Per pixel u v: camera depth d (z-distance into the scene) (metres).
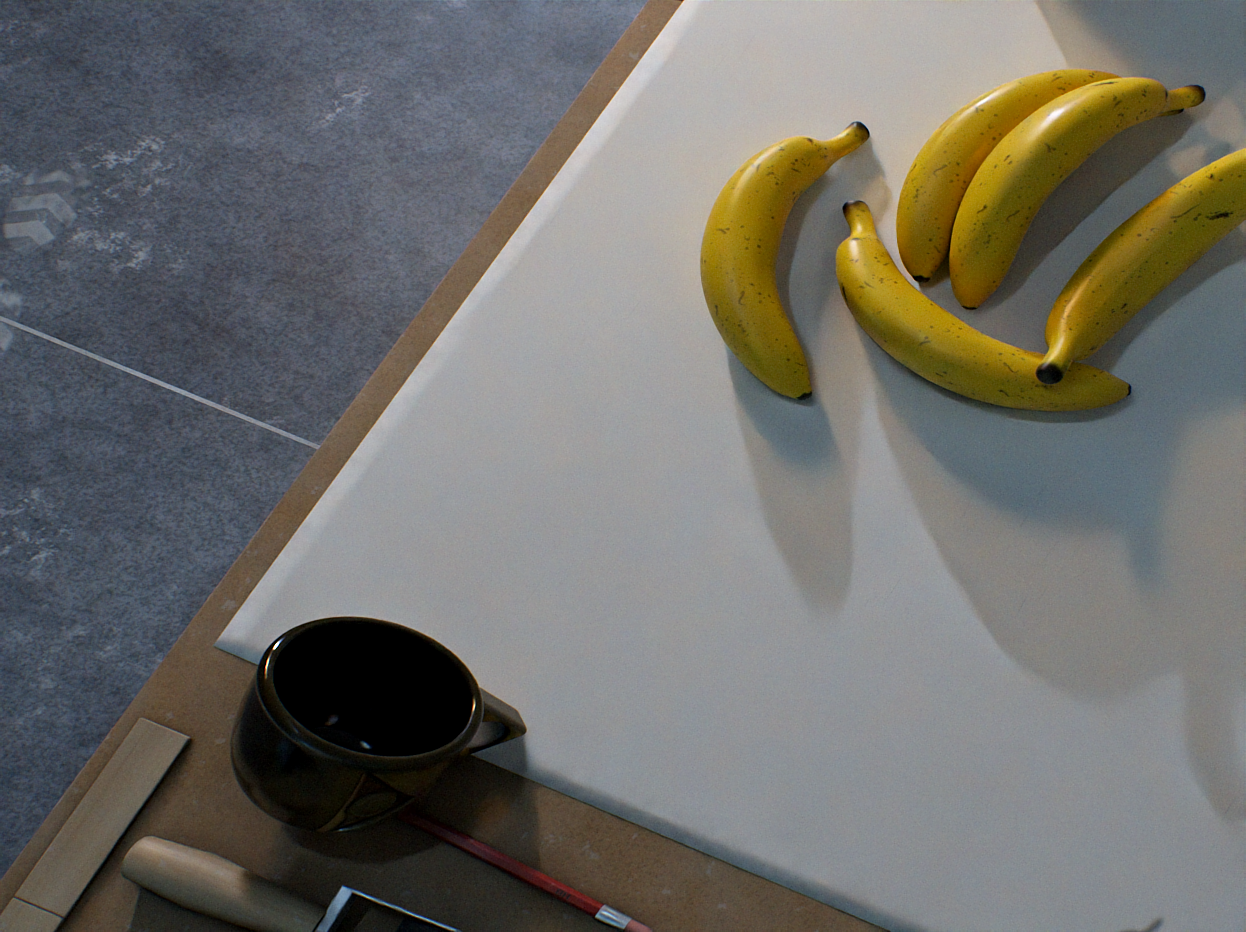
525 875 1.054
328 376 1.988
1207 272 1.157
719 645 1.096
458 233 2.031
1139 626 1.098
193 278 2.017
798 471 1.124
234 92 2.076
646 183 1.174
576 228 1.166
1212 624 1.099
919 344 1.105
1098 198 1.171
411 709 1.060
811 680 1.090
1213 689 1.089
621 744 1.080
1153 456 1.126
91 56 2.088
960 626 1.099
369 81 2.080
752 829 1.067
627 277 1.157
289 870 1.062
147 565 1.933
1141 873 1.061
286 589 1.105
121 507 1.949
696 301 1.153
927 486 1.121
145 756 1.075
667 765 1.077
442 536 1.113
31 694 1.897
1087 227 1.166
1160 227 1.119
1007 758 1.078
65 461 1.963
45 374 1.988
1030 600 1.103
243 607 1.102
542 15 2.101
